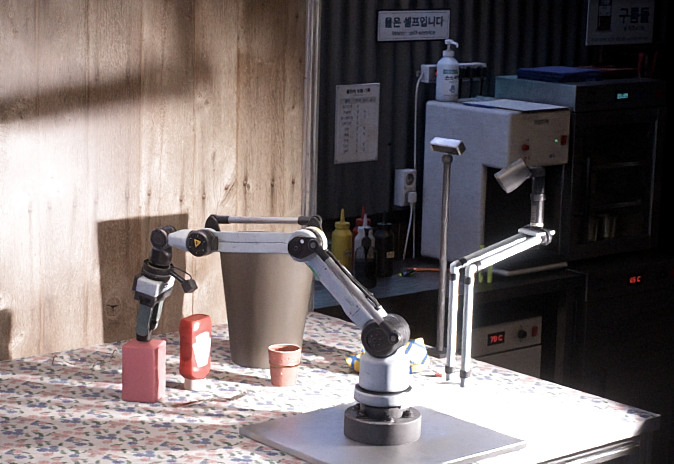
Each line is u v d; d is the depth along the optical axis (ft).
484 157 17.557
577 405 12.036
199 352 12.110
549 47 19.697
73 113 12.907
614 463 18.819
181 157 13.656
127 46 13.134
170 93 13.479
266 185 14.297
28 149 12.695
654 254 19.170
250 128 14.081
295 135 14.420
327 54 17.508
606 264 18.515
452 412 11.779
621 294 18.426
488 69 19.044
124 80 13.167
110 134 13.163
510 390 12.385
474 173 17.699
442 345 13.335
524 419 11.655
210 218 11.549
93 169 13.111
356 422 10.848
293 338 12.804
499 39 19.095
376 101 17.978
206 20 13.597
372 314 10.715
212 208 13.953
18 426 11.191
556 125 17.697
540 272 17.984
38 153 12.759
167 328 13.846
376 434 10.793
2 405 11.666
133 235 13.467
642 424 11.719
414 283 16.483
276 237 11.229
